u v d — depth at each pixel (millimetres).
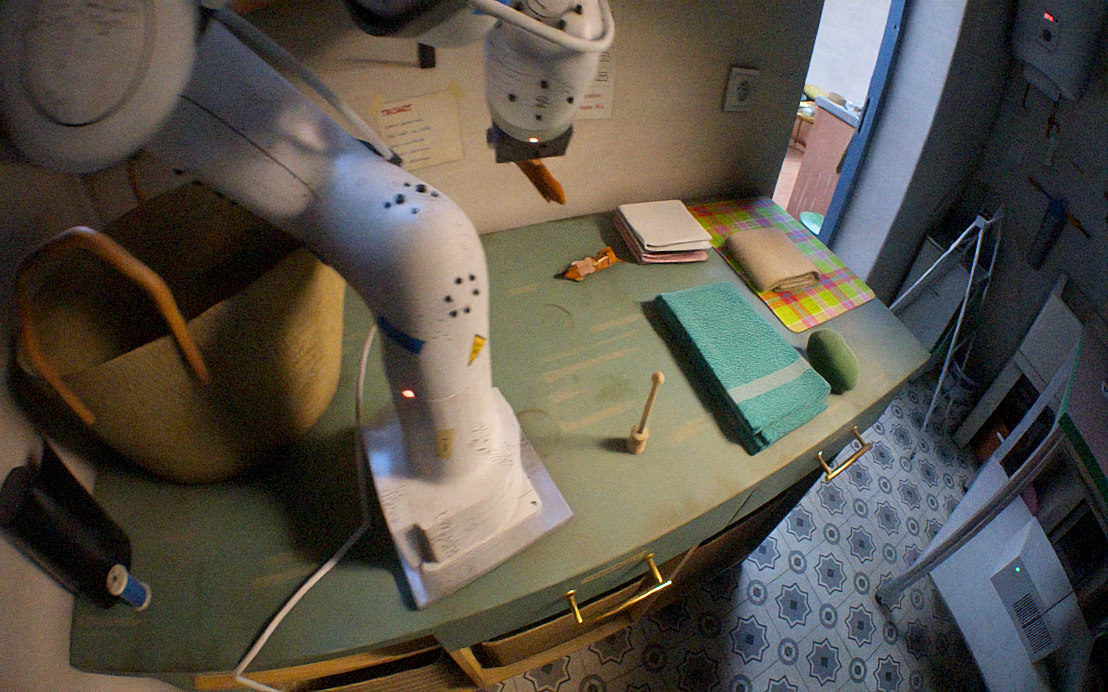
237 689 496
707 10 631
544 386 522
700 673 984
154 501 360
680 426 487
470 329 254
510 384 521
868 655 943
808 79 4163
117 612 262
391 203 224
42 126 57
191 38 92
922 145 1153
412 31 159
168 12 78
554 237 744
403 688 740
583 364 548
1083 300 930
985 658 652
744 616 1088
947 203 1510
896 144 1260
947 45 932
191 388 283
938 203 1457
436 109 587
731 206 863
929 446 1469
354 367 526
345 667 469
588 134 706
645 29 621
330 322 406
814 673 941
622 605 440
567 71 225
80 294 332
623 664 1012
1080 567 730
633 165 778
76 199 380
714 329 571
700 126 777
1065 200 979
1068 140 889
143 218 391
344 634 314
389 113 563
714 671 985
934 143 1160
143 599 277
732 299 617
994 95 1173
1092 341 639
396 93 551
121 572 259
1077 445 432
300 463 426
